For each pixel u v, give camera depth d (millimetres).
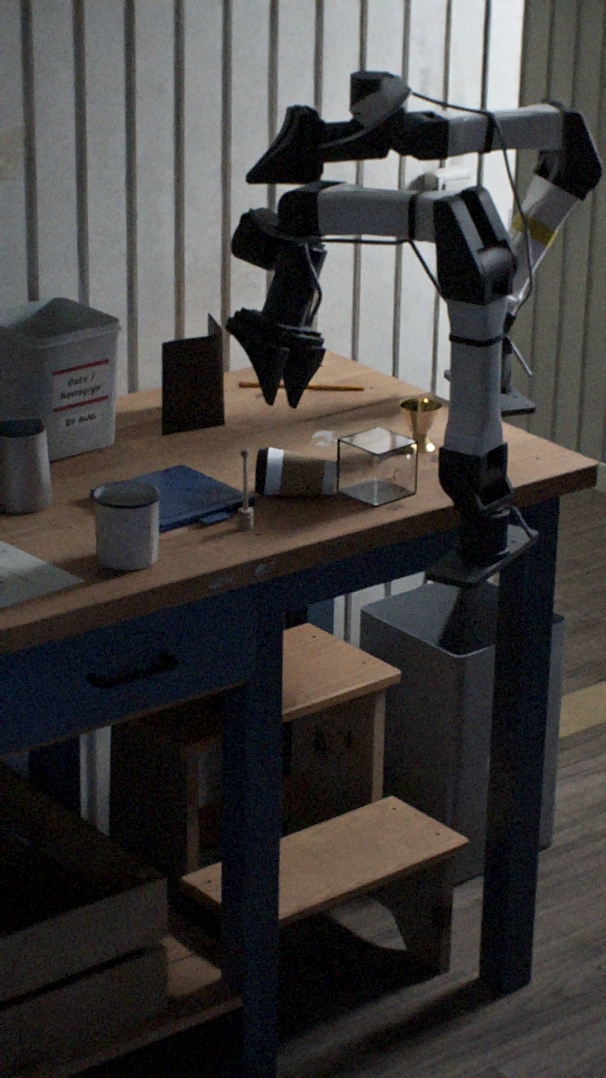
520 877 3759
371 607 4146
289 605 3316
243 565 3171
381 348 4047
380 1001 3799
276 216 3222
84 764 3942
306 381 3233
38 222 3571
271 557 3196
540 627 3610
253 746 3337
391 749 4138
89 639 3091
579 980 3861
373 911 4041
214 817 3920
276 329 3187
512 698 3643
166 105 3642
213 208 3752
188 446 3552
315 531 3265
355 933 3978
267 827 3400
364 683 3788
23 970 3252
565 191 3659
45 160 3546
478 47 3971
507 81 4021
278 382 3196
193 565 3155
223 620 3216
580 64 5538
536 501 3463
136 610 3088
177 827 3683
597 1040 3711
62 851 3560
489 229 3054
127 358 3751
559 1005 3796
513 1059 3663
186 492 3350
